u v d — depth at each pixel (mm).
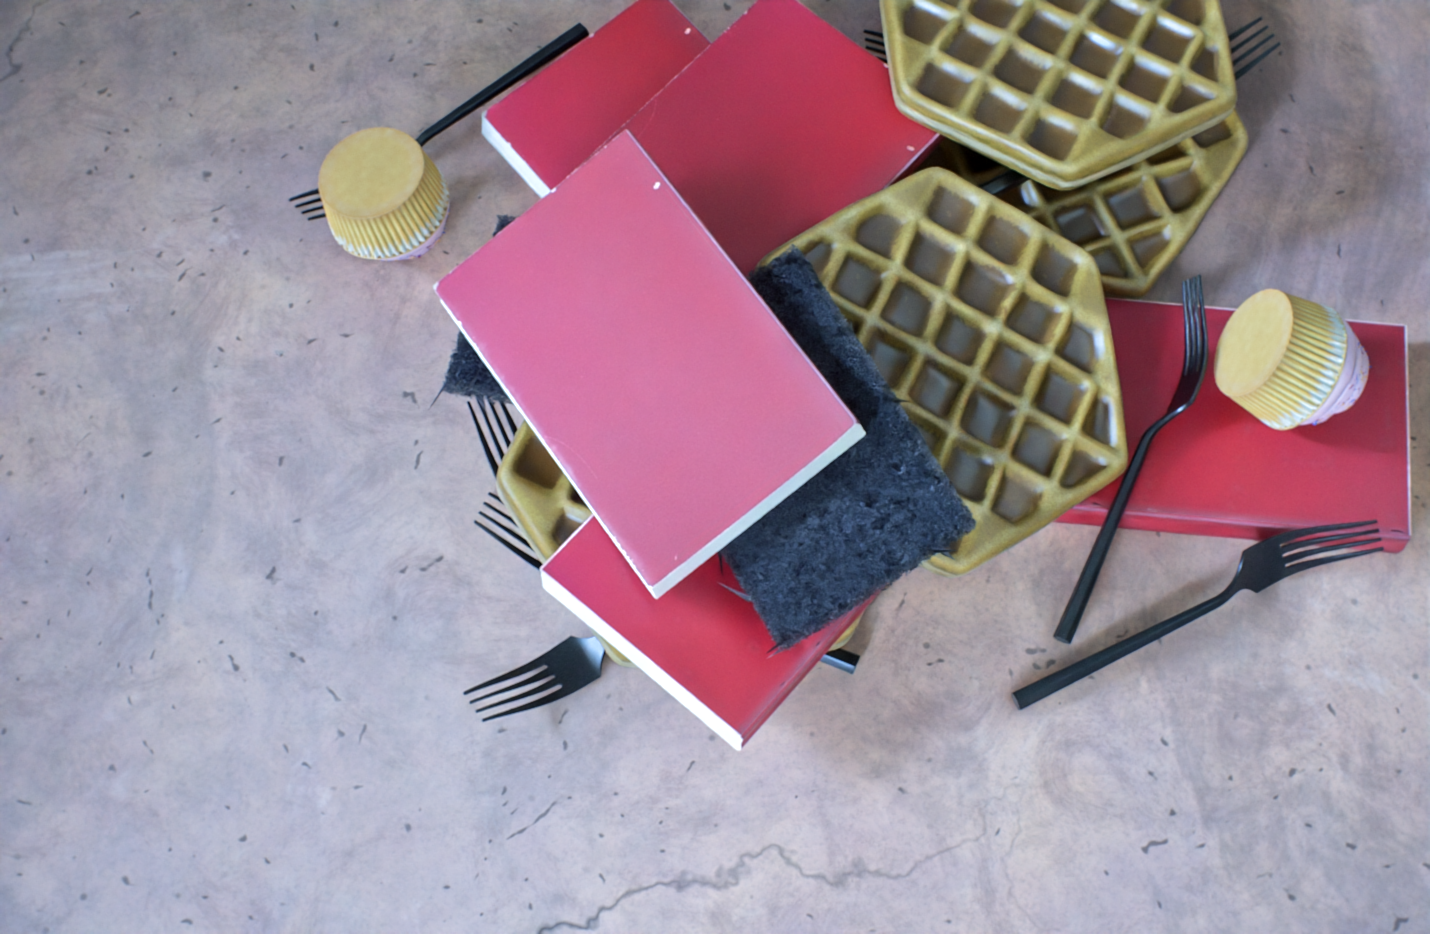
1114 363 1100
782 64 1139
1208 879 1030
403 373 1161
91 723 1079
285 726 1076
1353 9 1246
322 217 1181
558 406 1048
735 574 1048
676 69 1191
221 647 1095
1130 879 1031
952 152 1150
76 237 1204
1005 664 1080
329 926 1032
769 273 1056
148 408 1156
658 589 1023
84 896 1041
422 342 1168
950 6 1142
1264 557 1084
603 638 1049
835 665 1074
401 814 1055
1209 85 1136
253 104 1239
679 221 1051
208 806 1059
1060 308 1102
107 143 1231
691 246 1047
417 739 1072
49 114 1241
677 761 1064
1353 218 1185
